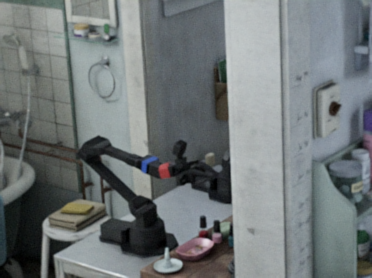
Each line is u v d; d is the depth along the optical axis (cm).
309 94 249.1
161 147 449.6
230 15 245.0
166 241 364.6
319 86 255.2
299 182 252.0
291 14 236.9
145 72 433.5
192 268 306.7
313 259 264.5
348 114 271.0
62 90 467.5
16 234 475.5
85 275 355.2
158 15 433.7
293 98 243.4
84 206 447.0
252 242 261.0
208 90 476.1
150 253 357.3
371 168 273.4
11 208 461.9
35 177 496.8
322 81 257.2
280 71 240.7
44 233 445.8
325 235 259.9
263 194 254.3
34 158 493.3
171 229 378.0
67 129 473.0
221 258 312.1
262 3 238.3
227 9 245.7
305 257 260.3
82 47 453.1
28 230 513.4
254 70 245.2
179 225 381.0
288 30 236.9
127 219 388.8
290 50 239.0
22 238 506.7
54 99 472.6
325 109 254.6
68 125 472.0
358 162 266.3
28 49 474.0
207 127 480.1
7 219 460.5
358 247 275.4
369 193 265.5
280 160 248.1
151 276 305.4
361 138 277.9
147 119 439.5
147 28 429.2
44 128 482.6
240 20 243.6
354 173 256.3
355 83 271.4
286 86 241.4
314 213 260.1
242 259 264.8
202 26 464.7
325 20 253.7
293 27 238.5
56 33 459.5
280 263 257.2
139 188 453.2
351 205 253.2
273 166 249.9
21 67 480.5
